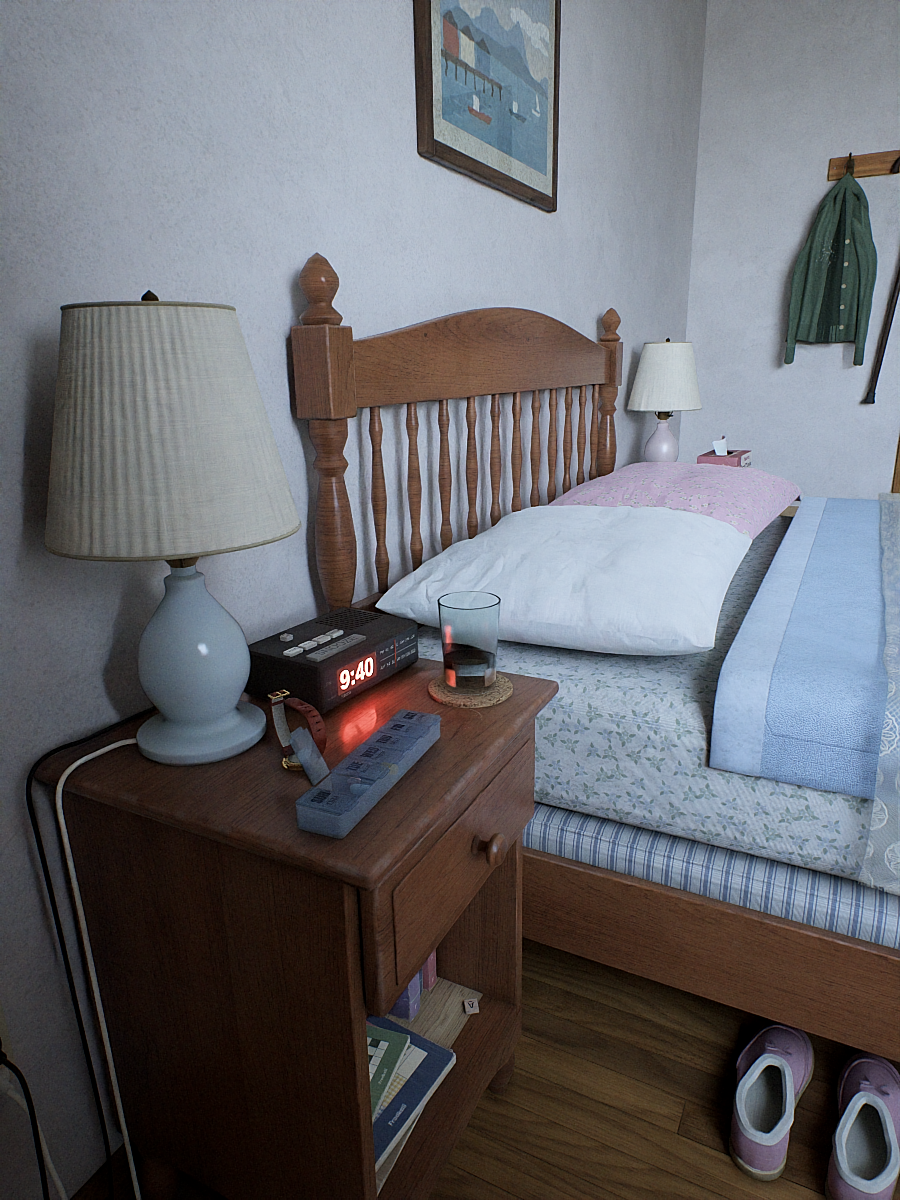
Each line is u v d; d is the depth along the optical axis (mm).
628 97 2225
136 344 629
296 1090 731
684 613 961
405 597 1094
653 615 964
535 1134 1042
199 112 878
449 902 760
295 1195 779
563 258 1920
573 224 1954
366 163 1164
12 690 757
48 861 815
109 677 857
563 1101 1088
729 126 2995
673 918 993
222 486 662
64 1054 862
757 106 2937
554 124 1726
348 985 658
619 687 997
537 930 1099
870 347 2974
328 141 1081
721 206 3079
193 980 762
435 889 727
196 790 710
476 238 1503
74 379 643
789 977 940
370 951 655
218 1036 768
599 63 1986
